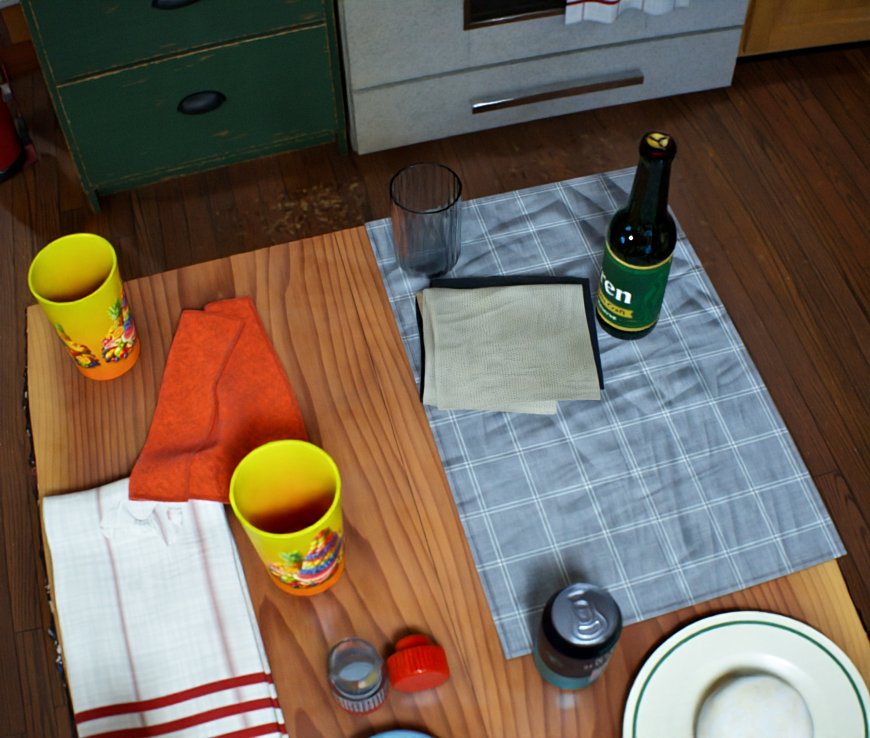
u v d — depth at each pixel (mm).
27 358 1019
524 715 822
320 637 860
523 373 980
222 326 1016
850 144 2477
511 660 847
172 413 972
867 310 2199
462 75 2272
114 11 1923
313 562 824
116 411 981
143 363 1011
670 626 860
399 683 808
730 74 2474
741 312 2198
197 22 2004
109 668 829
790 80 2604
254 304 1047
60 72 1996
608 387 986
